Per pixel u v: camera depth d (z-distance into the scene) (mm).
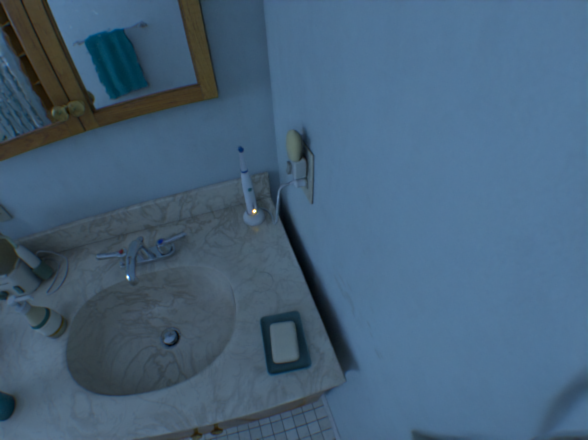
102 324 611
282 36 395
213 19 437
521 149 102
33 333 497
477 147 128
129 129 537
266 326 504
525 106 94
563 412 91
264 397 413
